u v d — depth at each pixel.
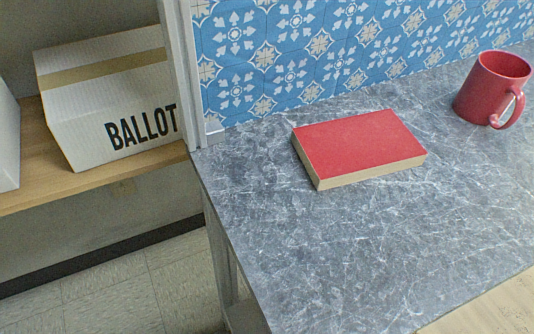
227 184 0.521
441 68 0.727
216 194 0.509
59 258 1.243
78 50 0.688
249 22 0.474
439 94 0.672
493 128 0.594
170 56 0.448
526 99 0.670
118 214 1.209
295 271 0.438
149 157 0.678
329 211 0.496
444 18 0.636
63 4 0.699
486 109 0.593
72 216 1.124
